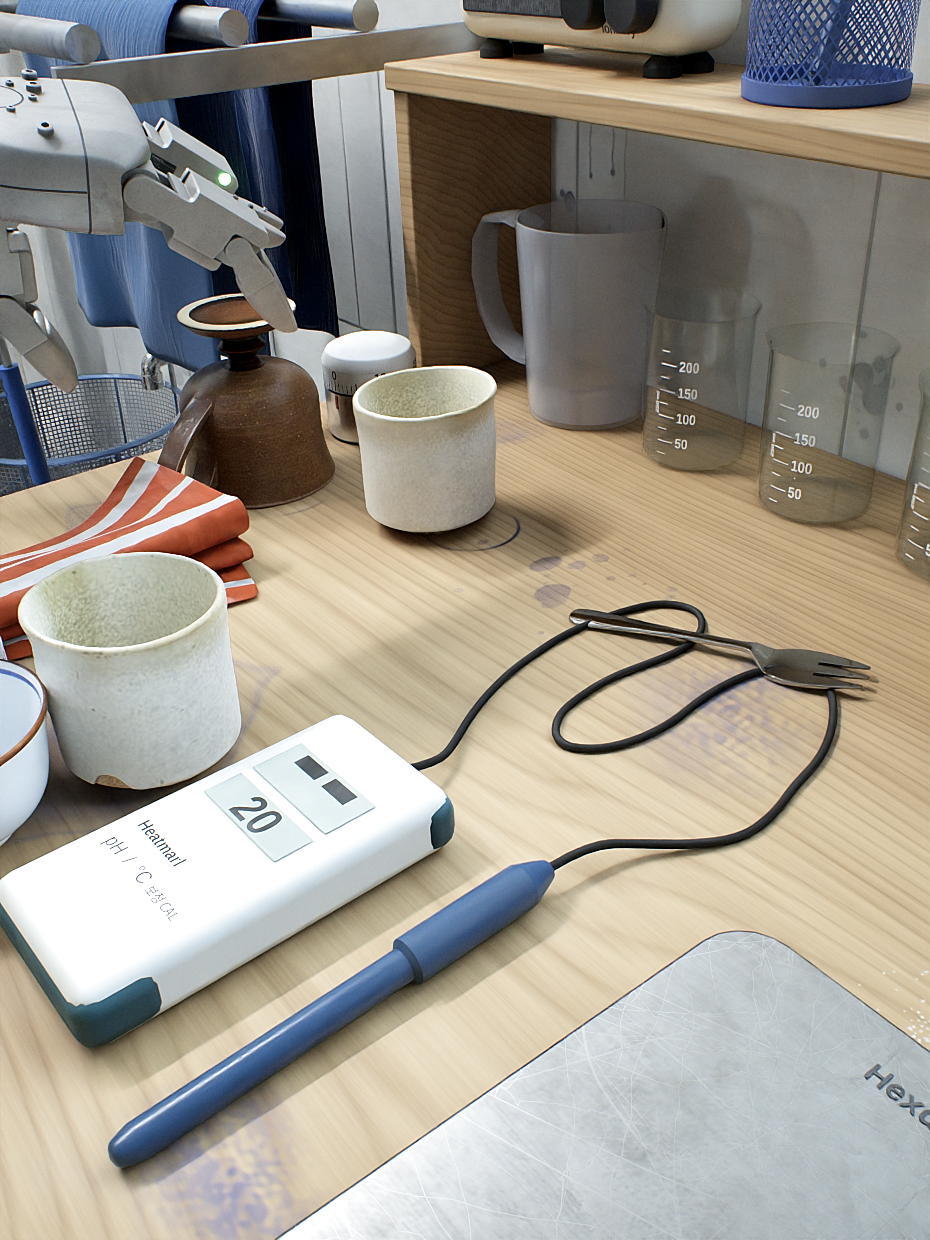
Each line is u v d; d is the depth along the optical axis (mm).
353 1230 304
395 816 425
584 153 834
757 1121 326
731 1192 309
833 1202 306
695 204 770
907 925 409
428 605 602
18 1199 334
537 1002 386
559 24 691
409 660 560
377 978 380
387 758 453
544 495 705
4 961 409
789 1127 325
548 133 844
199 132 883
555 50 788
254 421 681
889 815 456
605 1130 326
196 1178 337
